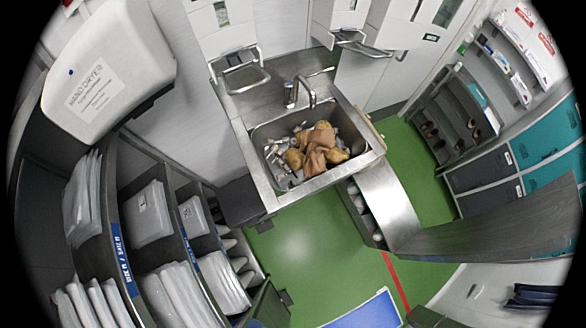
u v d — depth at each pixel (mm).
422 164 1478
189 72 326
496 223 262
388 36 340
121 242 193
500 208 287
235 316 625
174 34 212
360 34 338
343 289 1116
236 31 230
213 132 594
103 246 160
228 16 192
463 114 958
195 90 388
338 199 1353
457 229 481
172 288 291
